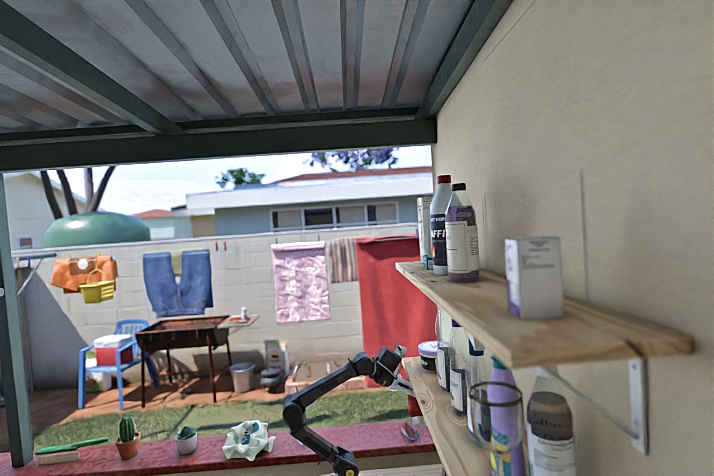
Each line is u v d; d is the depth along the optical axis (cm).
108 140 151.3
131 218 588.8
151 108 142.2
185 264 313.0
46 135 168.4
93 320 486.8
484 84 101.6
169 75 129.8
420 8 106.4
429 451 152.3
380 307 322.3
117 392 464.6
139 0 95.4
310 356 497.3
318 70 134.1
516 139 85.4
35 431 379.8
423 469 144.5
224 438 166.7
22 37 84.9
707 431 43.1
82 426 383.0
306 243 316.3
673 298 46.6
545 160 73.9
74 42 106.4
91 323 486.8
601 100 56.9
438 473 141.7
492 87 96.5
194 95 147.3
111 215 568.8
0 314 152.3
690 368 44.8
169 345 425.4
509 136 88.9
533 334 48.4
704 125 41.0
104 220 552.4
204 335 420.9
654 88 47.2
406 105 174.5
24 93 134.9
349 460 128.1
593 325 50.3
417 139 155.1
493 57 94.6
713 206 40.6
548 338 46.5
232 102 165.9
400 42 126.1
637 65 49.6
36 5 90.2
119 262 485.5
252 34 109.1
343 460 125.5
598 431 63.1
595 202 60.0
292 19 109.3
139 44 109.9
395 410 372.4
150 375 464.1
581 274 64.9
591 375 64.0
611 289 57.7
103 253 484.2
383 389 420.7
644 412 52.1
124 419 156.7
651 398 51.2
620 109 53.2
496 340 47.2
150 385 479.9
